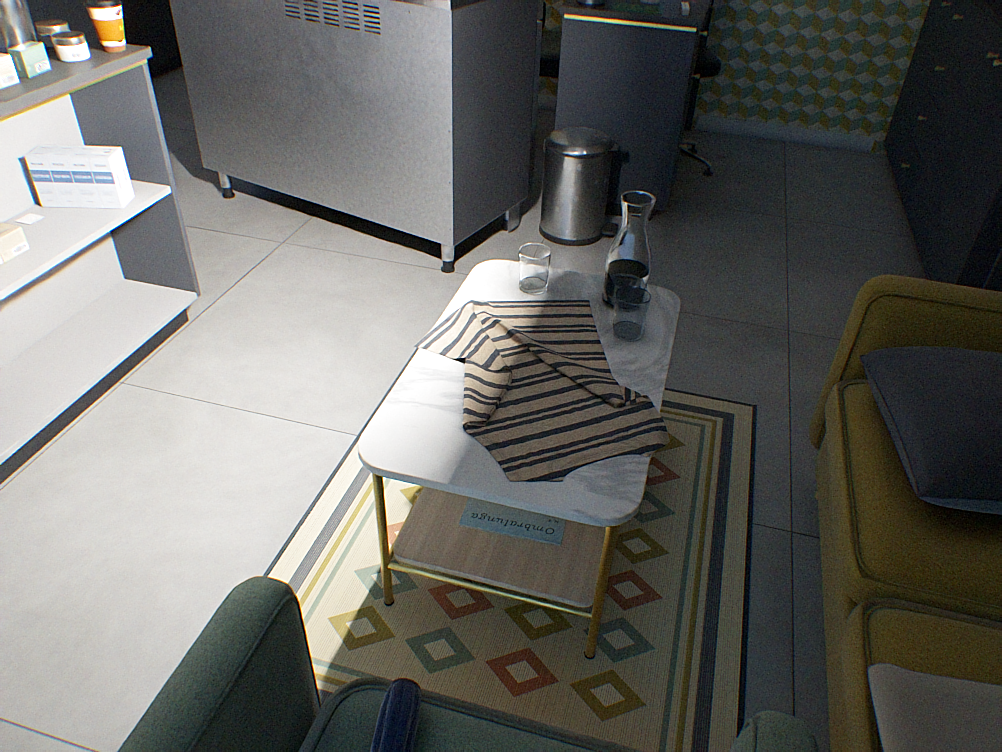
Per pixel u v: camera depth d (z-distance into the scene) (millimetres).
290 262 2702
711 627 1559
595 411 1428
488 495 1254
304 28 2419
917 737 915
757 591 1642
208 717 761
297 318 2418
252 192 3158
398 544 1515
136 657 1459
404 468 1291
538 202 3186
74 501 1769
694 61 2868
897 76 3597
